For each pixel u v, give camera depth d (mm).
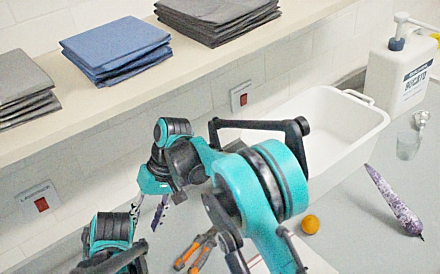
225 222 443
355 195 1247
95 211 1167
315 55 1424
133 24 844
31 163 981
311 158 1374
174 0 901
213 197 474
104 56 755
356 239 1133
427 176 1279
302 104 1385
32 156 974
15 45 839
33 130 680
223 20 799
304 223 1137
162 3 892
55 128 679
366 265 1074
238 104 1291
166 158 825
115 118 1059
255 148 508
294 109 1369
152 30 812
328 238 1143
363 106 1309
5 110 664
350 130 1385
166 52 788
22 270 1089
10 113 678
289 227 1180
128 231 725
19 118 685
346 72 1586
